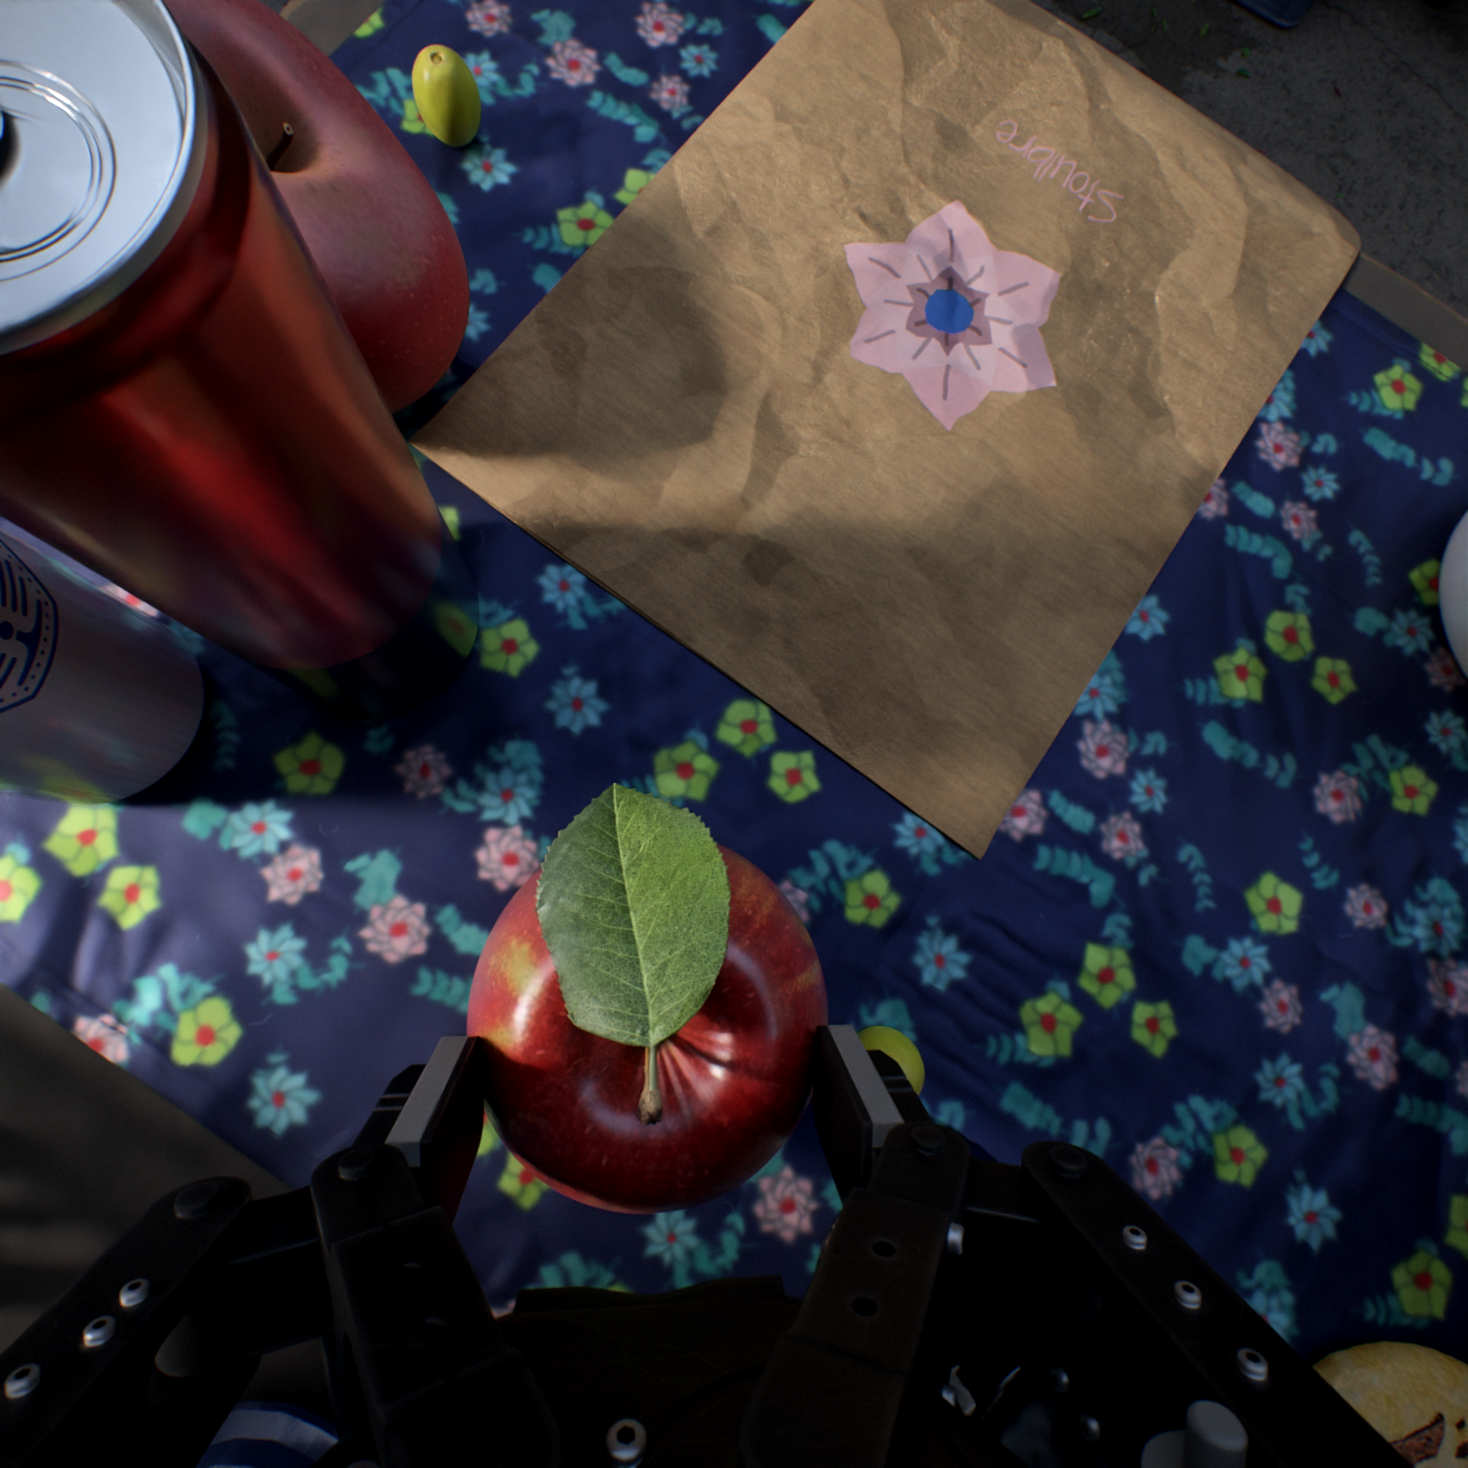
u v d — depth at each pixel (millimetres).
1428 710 261
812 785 236
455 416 243
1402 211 1302
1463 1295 229
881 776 237
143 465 97
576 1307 93
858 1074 142
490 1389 72
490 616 235
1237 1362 84
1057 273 274
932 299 267
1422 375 284
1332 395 279
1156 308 276
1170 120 292
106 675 175
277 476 113
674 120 270
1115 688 251
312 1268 107
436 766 225
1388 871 250
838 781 237
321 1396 197
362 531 140
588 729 232
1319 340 282
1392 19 1373
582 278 255
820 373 258
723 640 239
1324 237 289
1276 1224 227
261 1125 205
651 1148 150
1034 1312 113
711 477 248
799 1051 159
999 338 267
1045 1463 117
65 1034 205
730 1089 153
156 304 84
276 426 107
